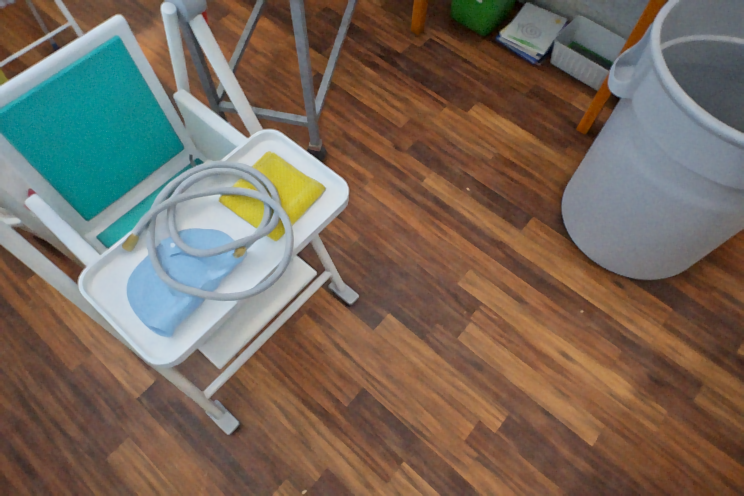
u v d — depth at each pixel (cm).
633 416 148.1
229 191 95.6
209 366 153.1
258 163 100.9
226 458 141.8
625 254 156.6
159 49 211.7
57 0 160.8
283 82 204.6
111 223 118.7
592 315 161.8
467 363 154.3
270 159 101.2
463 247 172.1
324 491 138.4
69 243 96.2
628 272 163.7
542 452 143.4
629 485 139.9
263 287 87.2
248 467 140.8
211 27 217.9
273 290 132.0
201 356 154.5
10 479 139.0
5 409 147.1
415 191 182.2
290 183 98.8
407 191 182.1
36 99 93.4
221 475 139.9
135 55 104.4
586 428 146.5
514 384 151.7
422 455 142.6
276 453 142.5
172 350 84.7
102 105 103.3
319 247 145.7
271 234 93.4
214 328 86.1
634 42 156.9
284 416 146.9
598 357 155.7
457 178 184.9
